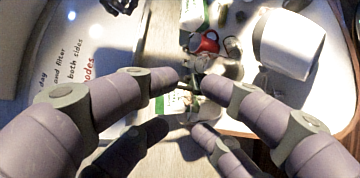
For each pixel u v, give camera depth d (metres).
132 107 0.055
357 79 0.111
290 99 0.251
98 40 0.386
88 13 0.356
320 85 0.191
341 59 0.146
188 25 0.498
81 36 0.345
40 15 0.226
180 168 0.541
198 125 0.106
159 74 0.074
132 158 0.066
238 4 0.404
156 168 0.476
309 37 0.136
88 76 0.360
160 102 0.444
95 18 0.376
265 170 0.847
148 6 0.468
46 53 0.258
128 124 0.426
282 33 0.167
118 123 0.409
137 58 0.430
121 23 0.443
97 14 0.380
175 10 0.627
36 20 0.214
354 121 0.110
